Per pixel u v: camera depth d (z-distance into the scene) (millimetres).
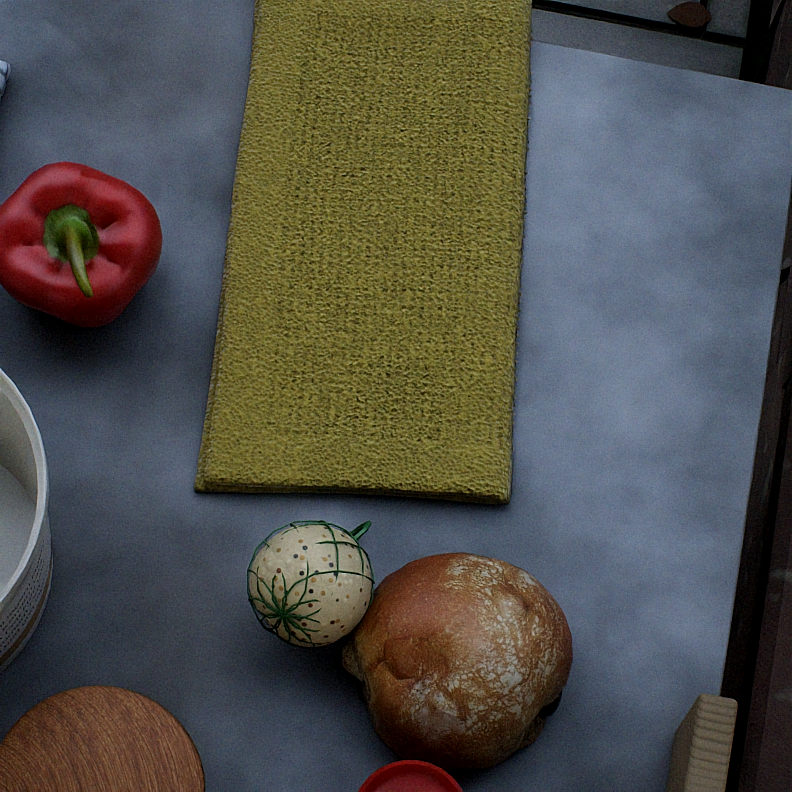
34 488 927
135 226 949
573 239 1024
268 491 962
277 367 980
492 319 994
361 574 890
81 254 923
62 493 961
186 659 930
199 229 1020
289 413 971
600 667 933
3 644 887
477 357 984
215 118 1047
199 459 965
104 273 943
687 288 1014
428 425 970
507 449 968
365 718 921
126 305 968
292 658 931
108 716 851
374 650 890
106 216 948
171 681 925
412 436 967
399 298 997
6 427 910
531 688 880
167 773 842
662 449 978
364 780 909
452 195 1021
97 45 1064
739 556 957
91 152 1037
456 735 872
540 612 893
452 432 967
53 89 1052
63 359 990
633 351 999
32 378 985
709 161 1044
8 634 883
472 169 1027
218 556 951
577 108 1055
